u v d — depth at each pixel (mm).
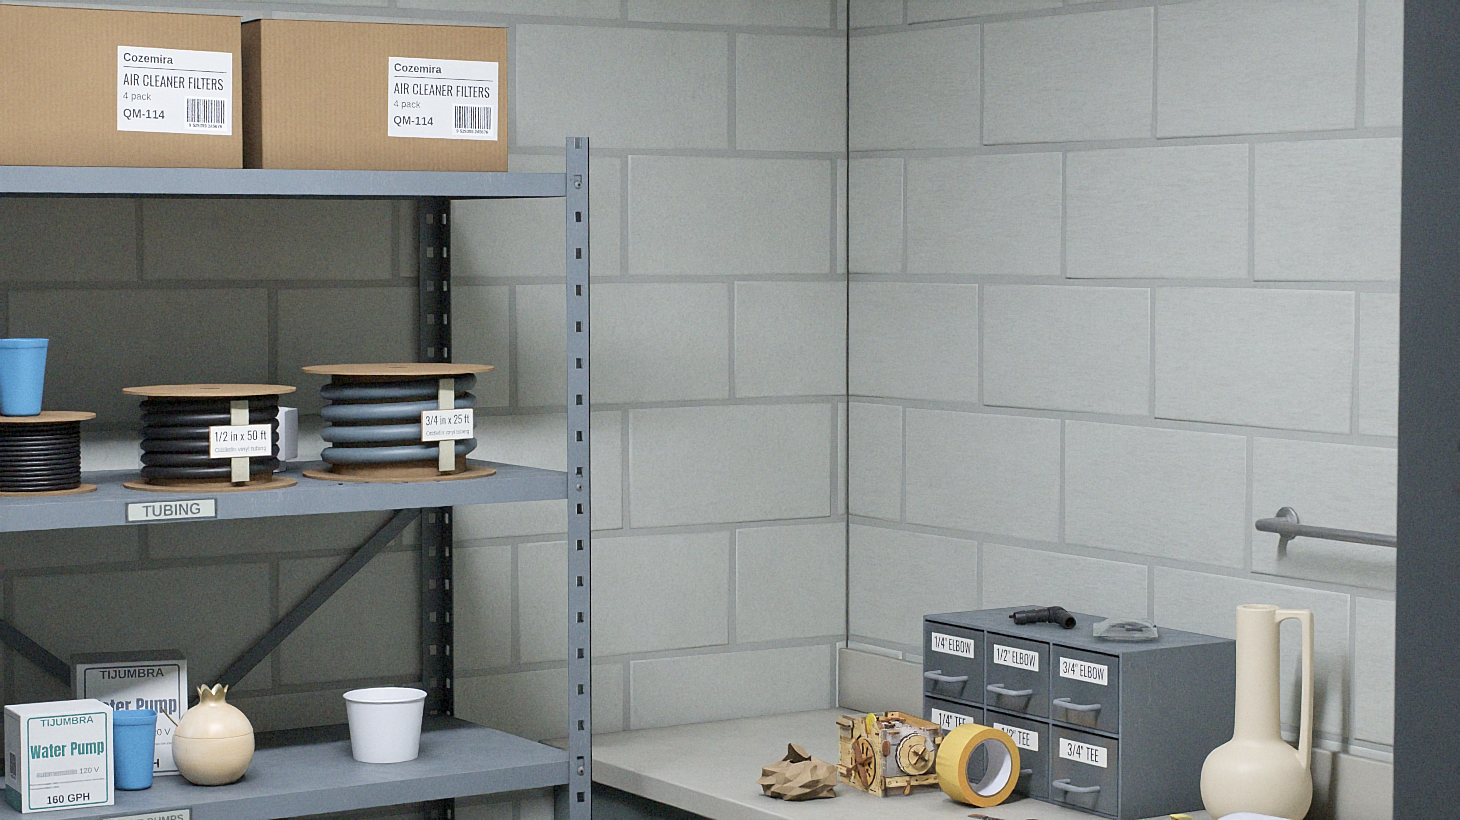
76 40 3556
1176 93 4035
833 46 4699
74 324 4021
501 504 4406
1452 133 1564
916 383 4587
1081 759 3886
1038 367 4320
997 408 4412
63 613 4034
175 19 3634
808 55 4673
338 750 4037
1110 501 4190
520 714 4445
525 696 4448
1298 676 3869
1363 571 3758
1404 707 1610
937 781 4022
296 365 4208
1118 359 4163
